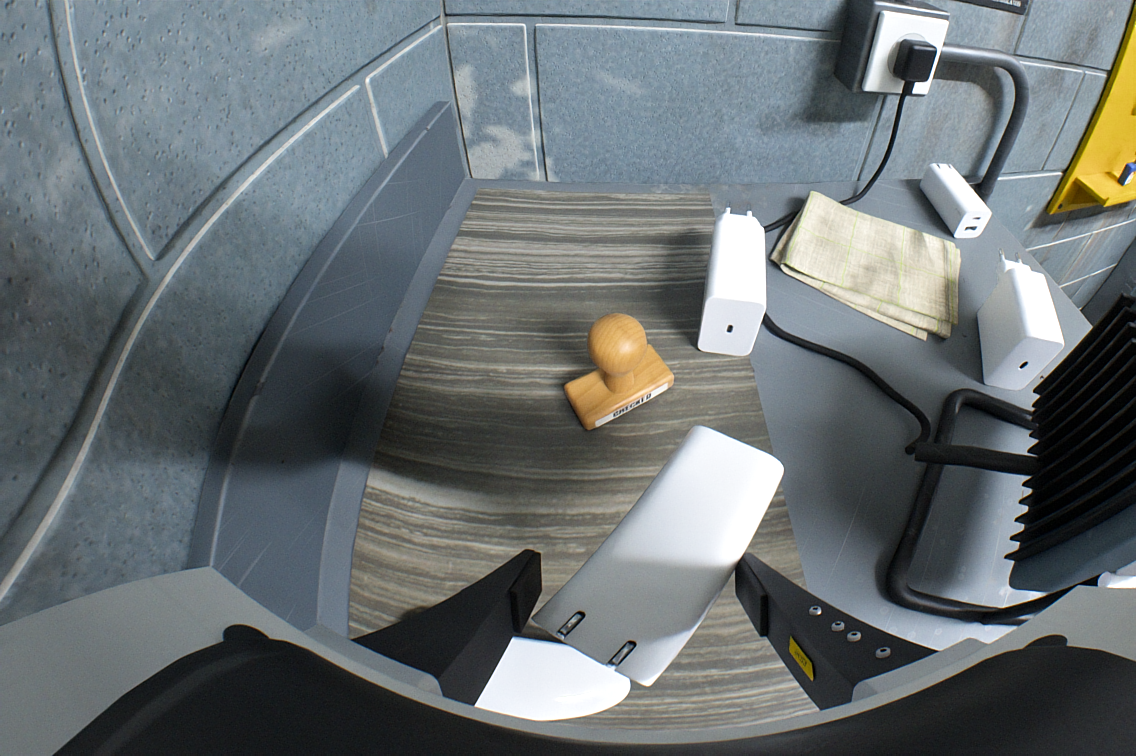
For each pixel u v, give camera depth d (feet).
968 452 0.490
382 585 0.274
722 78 1.462
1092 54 1.648
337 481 0.424
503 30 1.282
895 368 0.829
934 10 1.264
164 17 0.264
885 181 1.552
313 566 0.224
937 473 0.561
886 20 1.222
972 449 0.493
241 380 0.326
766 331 0.925
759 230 0.943
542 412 0.677
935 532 0.472
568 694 0.175
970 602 0.310
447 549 0.392
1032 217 2.173
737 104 1.517
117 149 0.184
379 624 0.192
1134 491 0.170
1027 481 0.400
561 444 0.626
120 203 0.184
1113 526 0.169
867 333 0.924
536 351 0.800
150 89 0.249
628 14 1.318
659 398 0.742
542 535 0.464
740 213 1.322
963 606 0.294
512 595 0.177
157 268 0.235
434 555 0.373
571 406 0.700
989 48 1.549
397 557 0.340
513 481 0.542
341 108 0.728
